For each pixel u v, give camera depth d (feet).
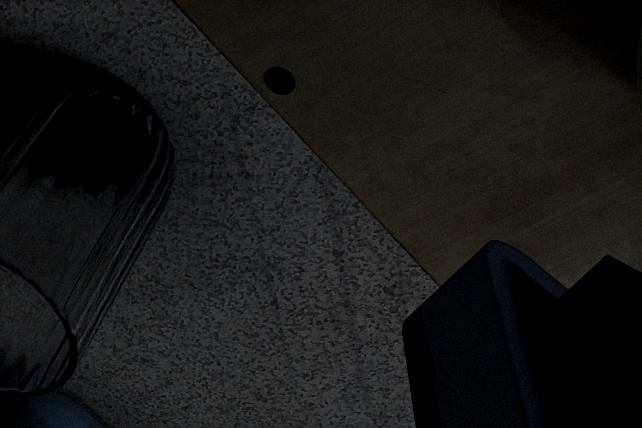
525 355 0.218
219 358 1.817
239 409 1.876
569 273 1.109
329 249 1.628
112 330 1.846
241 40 1.053
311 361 1.767
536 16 0.962
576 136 1.019
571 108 1.004
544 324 0.235
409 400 1.761
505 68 0.999
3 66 1.591
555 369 0.224
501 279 0.236
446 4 0.978
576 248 1.089
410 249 1.143
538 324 0.234
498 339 0.219
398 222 1.127
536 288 0.247
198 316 1.775
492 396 0.210
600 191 1.046
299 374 1.791
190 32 1.478
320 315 1.706
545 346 0.228
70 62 1.556
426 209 1.109
